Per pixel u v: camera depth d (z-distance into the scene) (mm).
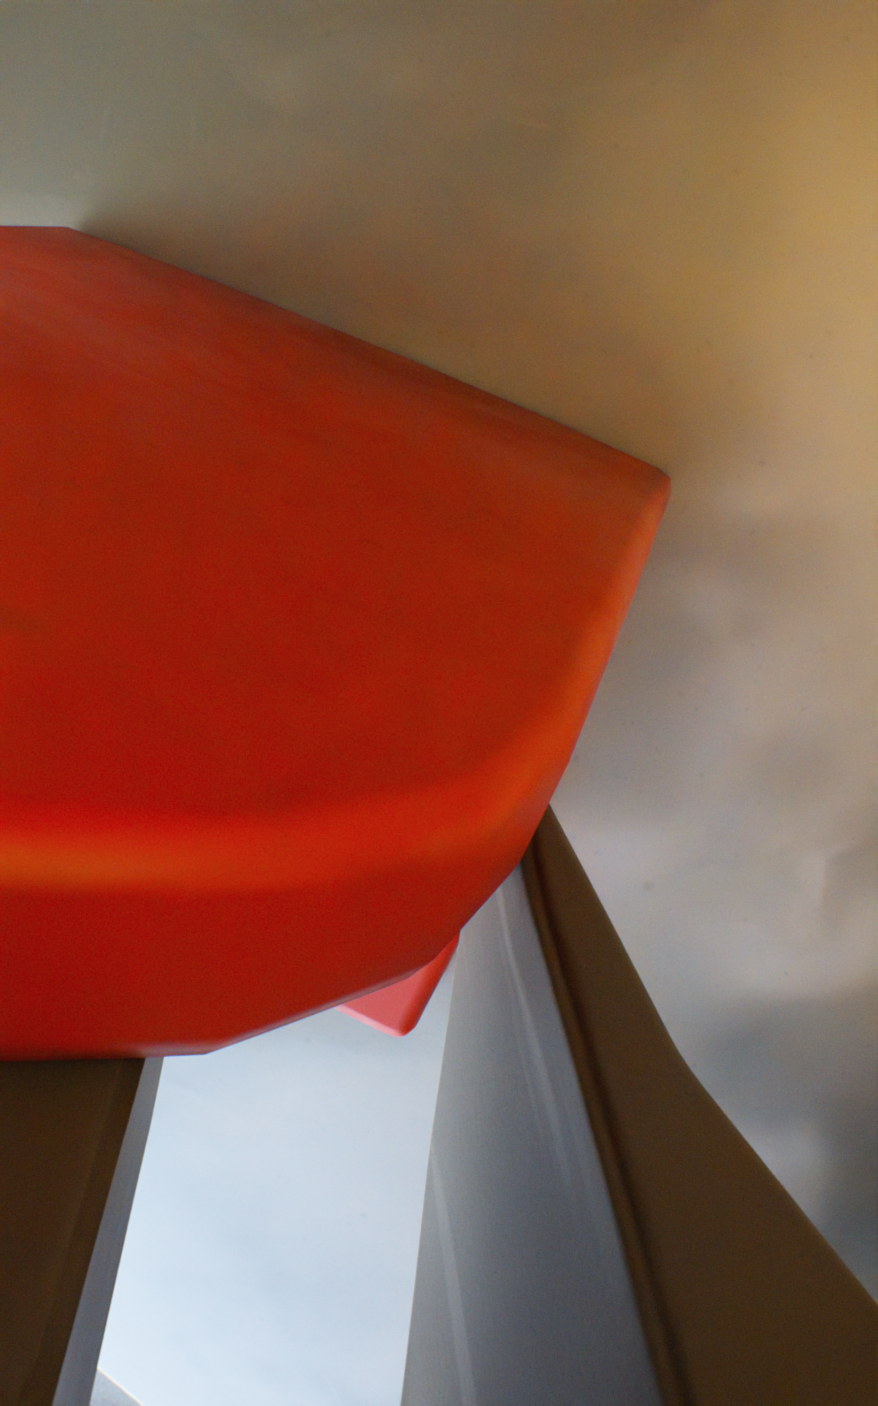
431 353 176
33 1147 51
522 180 165
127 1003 53
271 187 176
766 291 160
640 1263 52
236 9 169
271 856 53
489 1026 80
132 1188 76
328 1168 222
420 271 173
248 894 53
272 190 176
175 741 57
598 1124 60
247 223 178
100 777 52
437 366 176
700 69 154
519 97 162
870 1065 185
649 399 169
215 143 176
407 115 167
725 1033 191
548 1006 70
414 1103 212
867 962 181
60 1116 53
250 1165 227
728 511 170
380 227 173
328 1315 234
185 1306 245
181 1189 235
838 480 164
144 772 54
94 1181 51
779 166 154
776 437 165
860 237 154
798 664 172
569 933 74
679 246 162
